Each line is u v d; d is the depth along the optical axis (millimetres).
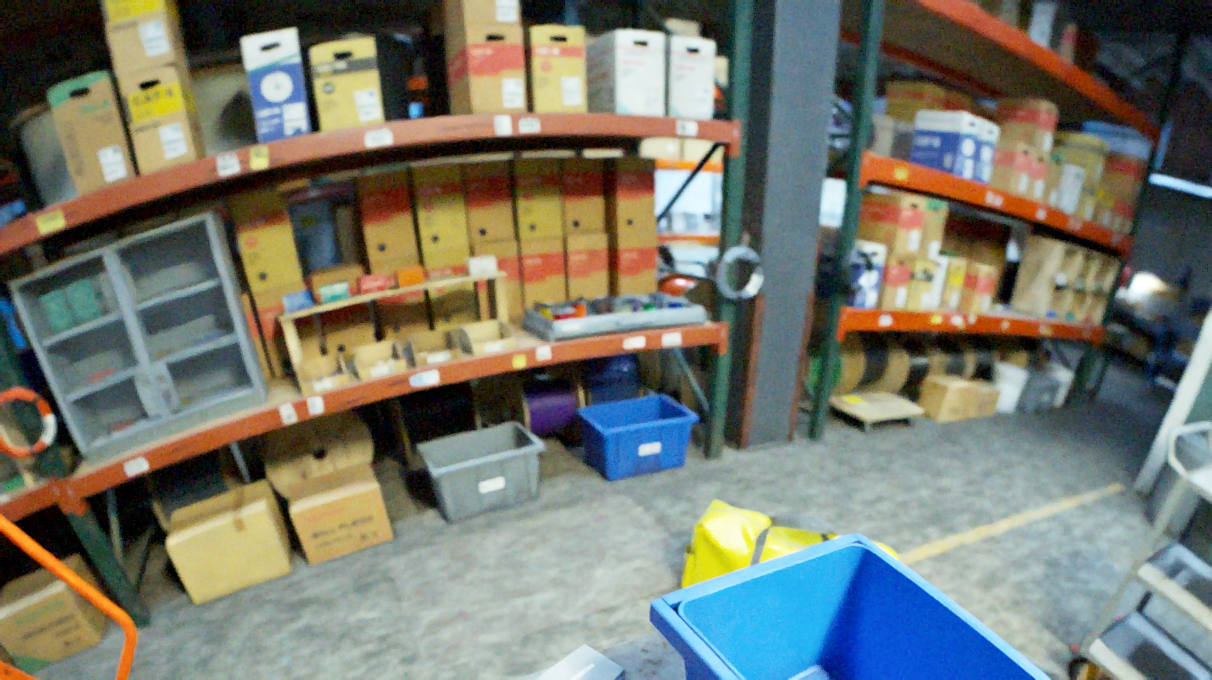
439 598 2350
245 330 1885
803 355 2973
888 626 713
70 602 2049
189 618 2334
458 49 1461
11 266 3137
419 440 3089
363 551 2630
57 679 2078
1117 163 2844
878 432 3603
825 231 10191
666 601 632
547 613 2265
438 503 2887
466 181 2225
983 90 2854
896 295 2860
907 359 3815
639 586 2373
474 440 2856
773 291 2622
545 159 2259
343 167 2132
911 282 2835
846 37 2384
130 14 869
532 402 3031
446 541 2655
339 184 4204
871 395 3768
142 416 1966
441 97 1899
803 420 3694
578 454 3279
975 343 4147
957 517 2816
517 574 2449
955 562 2513
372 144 1509
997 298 4119
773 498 2895
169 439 1905
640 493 2928
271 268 1989
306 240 8980
